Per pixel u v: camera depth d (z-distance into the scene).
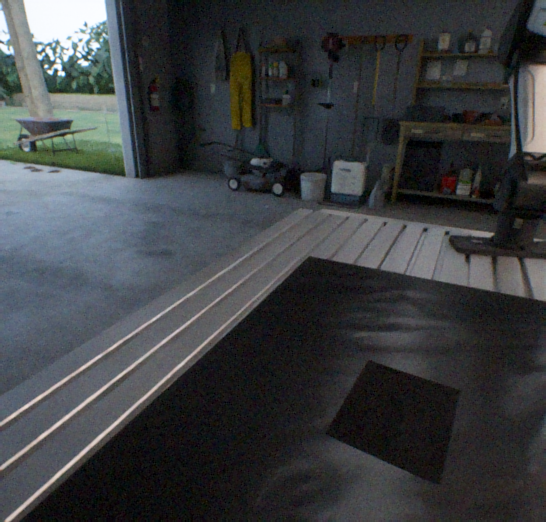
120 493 0.275
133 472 0.290
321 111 5.031
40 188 4.815
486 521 0.262
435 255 0.694
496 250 0.693
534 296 0.560
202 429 0.328
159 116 5.664
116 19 4.725
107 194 4.621
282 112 5.248
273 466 0.297
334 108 4.951
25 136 6.771
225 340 0.445
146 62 5.265
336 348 0.435
